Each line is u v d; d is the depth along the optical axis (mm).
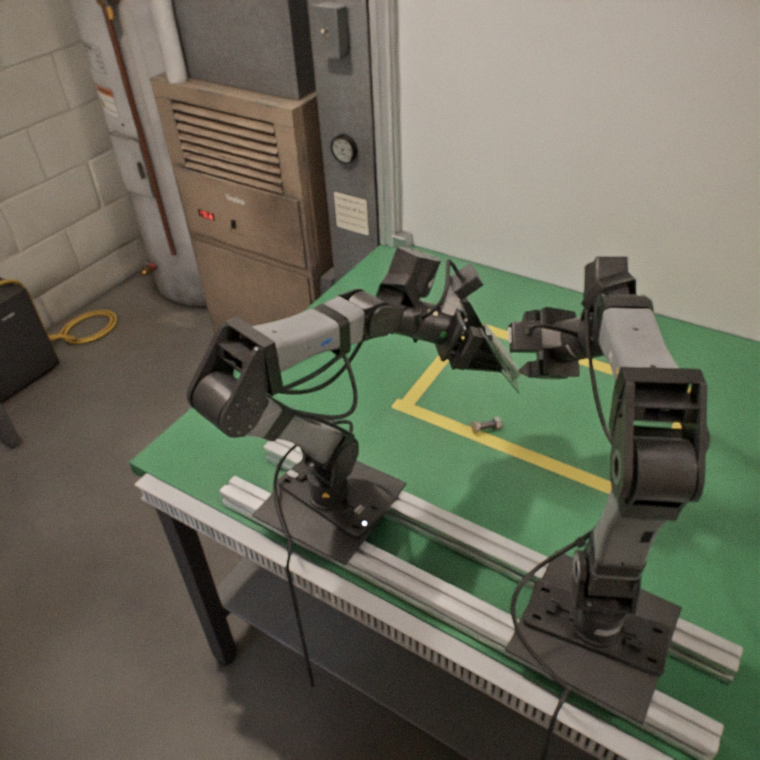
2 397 2621
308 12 1861
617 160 1470
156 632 1924
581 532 1187
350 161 1938
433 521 1165
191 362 2776
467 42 1494
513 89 1500
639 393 736
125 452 2428
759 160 1330
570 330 994
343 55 1784
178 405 2594
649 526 804
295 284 2298
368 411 1423
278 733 1714
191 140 2173
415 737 1695
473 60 1510
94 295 3122
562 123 1486
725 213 1418
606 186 1514
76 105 2758
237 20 1898
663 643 979
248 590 1739
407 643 1086
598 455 1312
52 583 2053
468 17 1463
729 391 1426
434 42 1533
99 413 2579
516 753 1439
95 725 1749
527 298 1692
